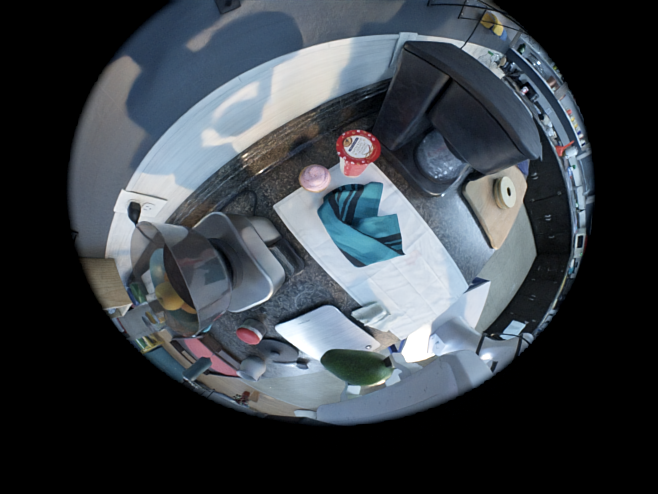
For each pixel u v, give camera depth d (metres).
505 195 0.278
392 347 0.388
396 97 0.196
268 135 0.288
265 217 0.323
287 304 0.284
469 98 0.103
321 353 0.227
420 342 0.297
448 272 0.290
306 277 0.302
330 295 0.290
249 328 0.223
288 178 0.354
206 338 0.209
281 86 0.205
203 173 0.251
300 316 0.261
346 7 0.098
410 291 0.284
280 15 0.085
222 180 0.289
